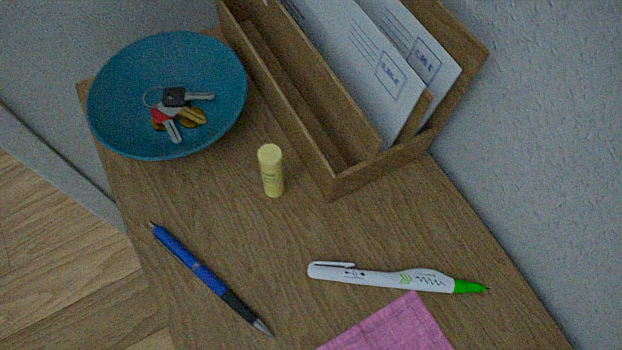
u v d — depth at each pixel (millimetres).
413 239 312
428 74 267
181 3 447
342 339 277
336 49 309
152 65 350
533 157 252
